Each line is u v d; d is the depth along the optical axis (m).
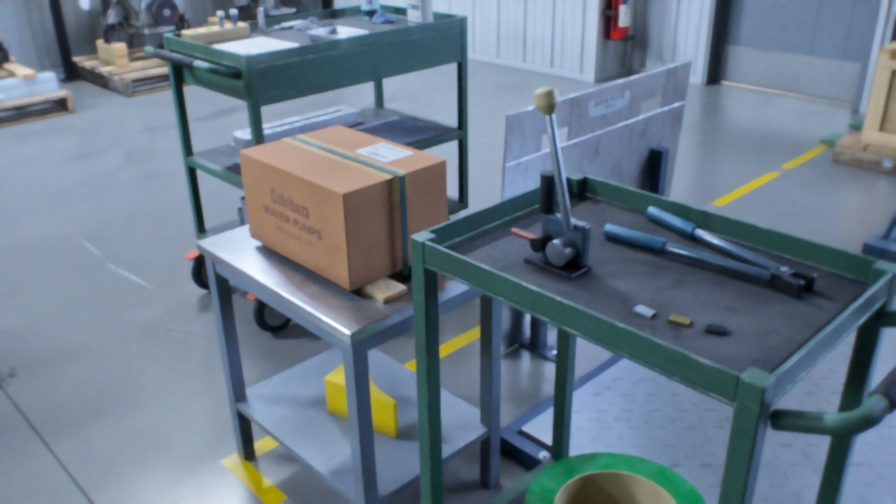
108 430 2.125
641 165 2.601
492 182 3.780
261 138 2.268
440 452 1.367
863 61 4.612
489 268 1.090
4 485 1.935
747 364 0.928
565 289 1.105
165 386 2.307
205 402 2.232
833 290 1.086
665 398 2.096
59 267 3.038
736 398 0.857
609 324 0.959
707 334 0.990
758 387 0.832
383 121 2.945
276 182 1.579
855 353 1.129
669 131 2.650
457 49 2.699
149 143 4.461
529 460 1.940
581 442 1.942
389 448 1.760
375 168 1.532
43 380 2.346
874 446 1.902
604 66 5.586
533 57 5.861
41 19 5.996
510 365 2.371
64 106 5.109
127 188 3.810
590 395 2.116
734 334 0.989
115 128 4.751
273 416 1.873
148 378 2.346
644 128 2.531
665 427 1.985
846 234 3.165
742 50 5.290
